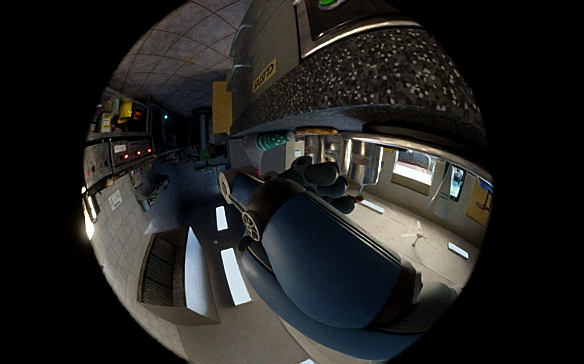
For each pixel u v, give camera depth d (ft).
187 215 10.486
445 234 4.807
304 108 0.246
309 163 0.395
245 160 4.689
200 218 10.293
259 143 1.212
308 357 1.240
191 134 9.174
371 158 1.155
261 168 5.201
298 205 0.169
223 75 3.527
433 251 4.302
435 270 2.771
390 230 8.364
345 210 0.438
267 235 0.166
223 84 3.130
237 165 4.597
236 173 0.313
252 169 0.347
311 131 0.632
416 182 9.203
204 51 1.669
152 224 4.280
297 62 0.263
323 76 0.176
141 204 3.613
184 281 2.444
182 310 1.486
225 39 1.490
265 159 5.125
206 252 6.715
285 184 0.207
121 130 1.650
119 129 1.521
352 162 1.363
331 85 0.170
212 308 2.958
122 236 1.440
